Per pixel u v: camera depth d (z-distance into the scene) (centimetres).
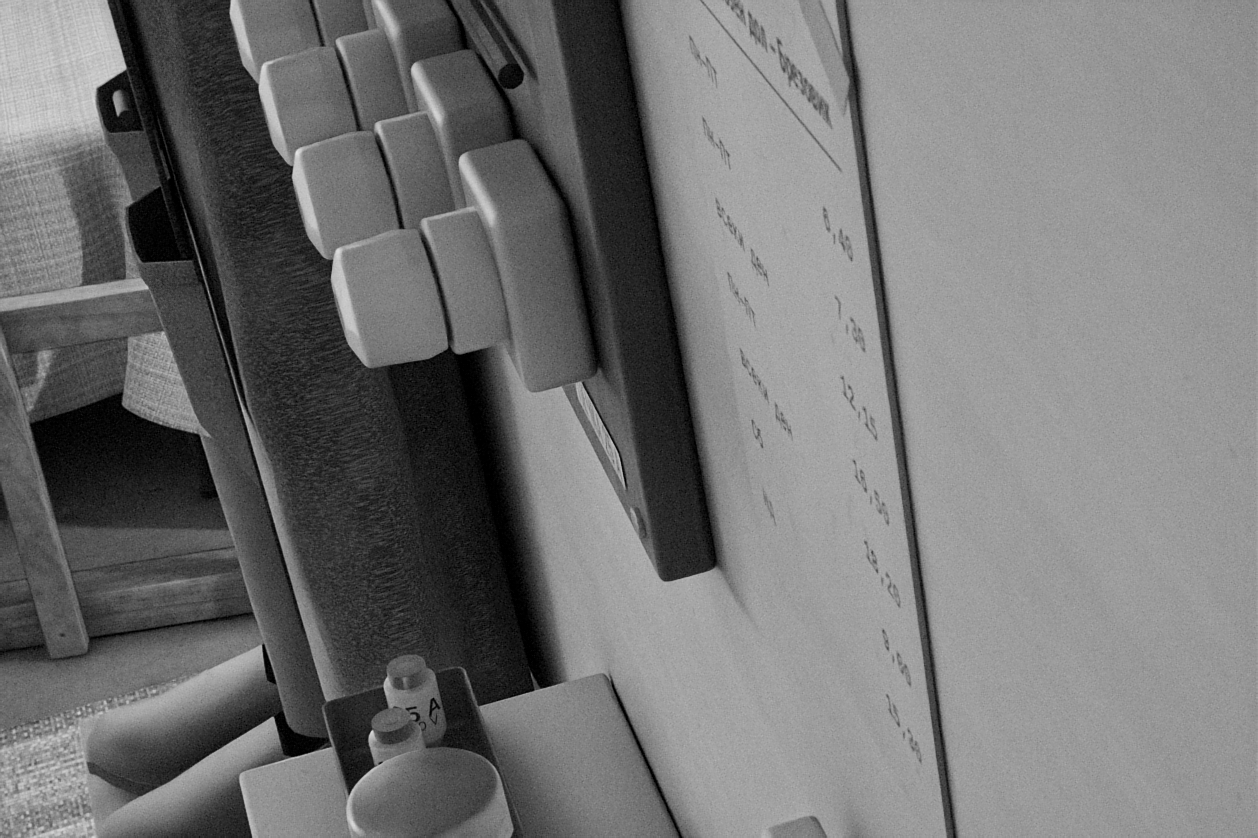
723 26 62.1
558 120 79.0
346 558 137.8
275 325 129.9
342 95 95.7
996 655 54.1
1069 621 48.4
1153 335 40.2
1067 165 41.9
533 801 113.8
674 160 73.4
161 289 135.4
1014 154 44.4
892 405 56.4
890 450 57.2
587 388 88.3
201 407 138.9
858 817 72.8
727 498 79.4
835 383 60.6
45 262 347.0
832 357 60.2
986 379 49.5
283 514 136.8
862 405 58.6
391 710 111.2
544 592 139.9
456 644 144.0
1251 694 40.2
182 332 136.5
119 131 157.0
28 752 328.0
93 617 345.7
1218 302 37.3
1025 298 45.9
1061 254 43.4
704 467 81.9
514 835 111.3
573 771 115.2
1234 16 34.2
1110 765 48.3
